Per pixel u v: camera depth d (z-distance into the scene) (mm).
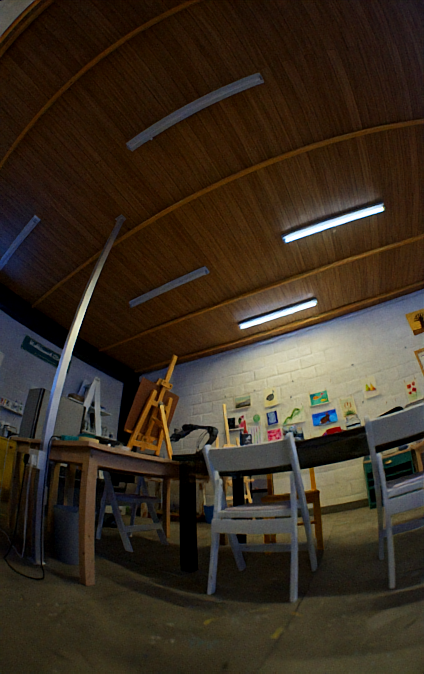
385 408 2834
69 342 1443
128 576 816
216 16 819
